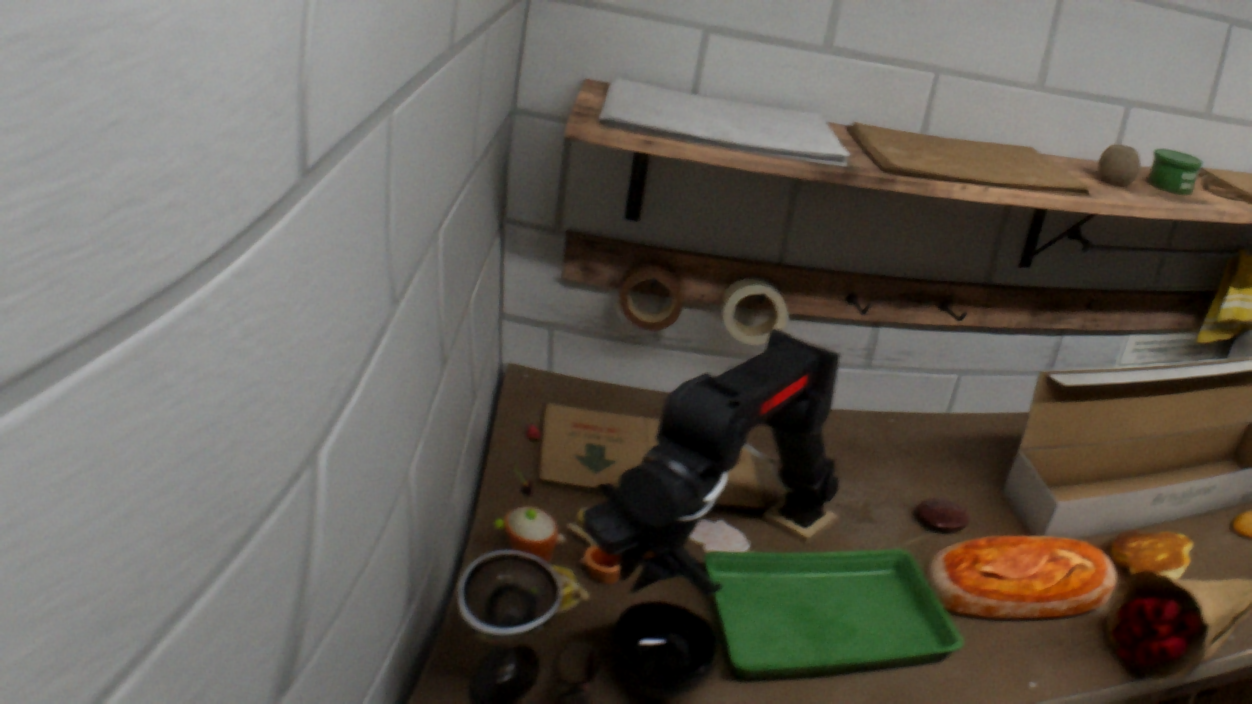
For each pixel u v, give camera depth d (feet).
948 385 5.025
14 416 0.645
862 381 4.845
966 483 4.233
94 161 0.639
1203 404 4.590
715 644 2.293
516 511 2.660
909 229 4.782
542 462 3.319
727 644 2.514
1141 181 4.740
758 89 4.416
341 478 1.359
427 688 2.010
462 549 2.673
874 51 4.571
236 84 0.888
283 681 1.294
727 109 4.120
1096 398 4.316
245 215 0.937
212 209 0.841
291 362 1.115
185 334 0.813
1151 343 5.452
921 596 3.034
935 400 5.016
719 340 4.548
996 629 2.925
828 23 4.482
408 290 2.050
